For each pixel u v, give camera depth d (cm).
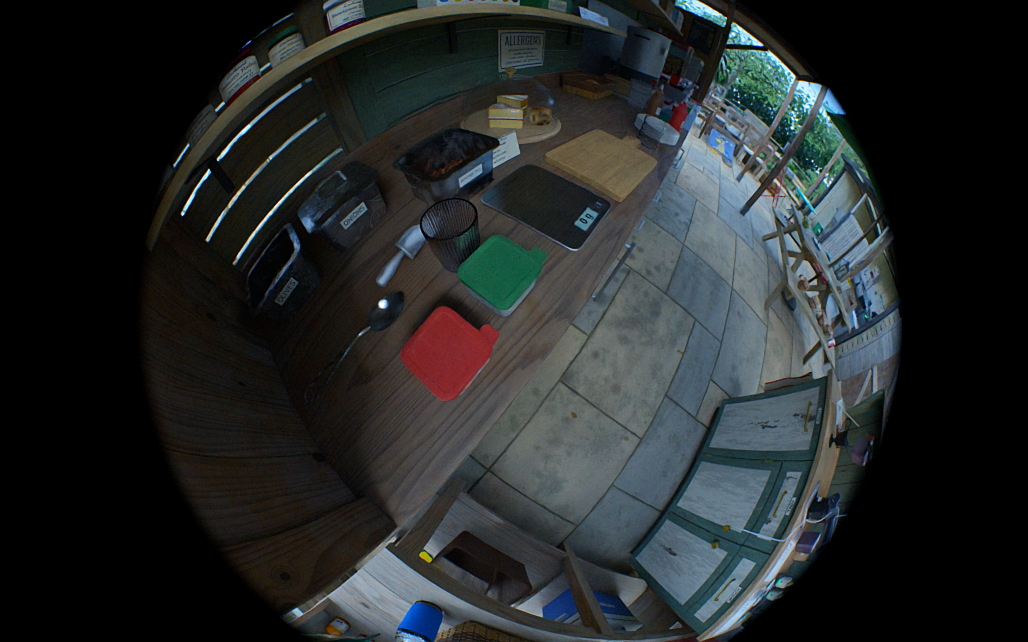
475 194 43.4
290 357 30.8
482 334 27.8
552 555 72.6
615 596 56.2
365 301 35.3
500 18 32.0
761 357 122.5
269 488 10.6
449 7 13.6
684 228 164.0
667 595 31.9
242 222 26.1
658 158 54.8
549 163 48.9
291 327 33.0
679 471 98.1
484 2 16.8
